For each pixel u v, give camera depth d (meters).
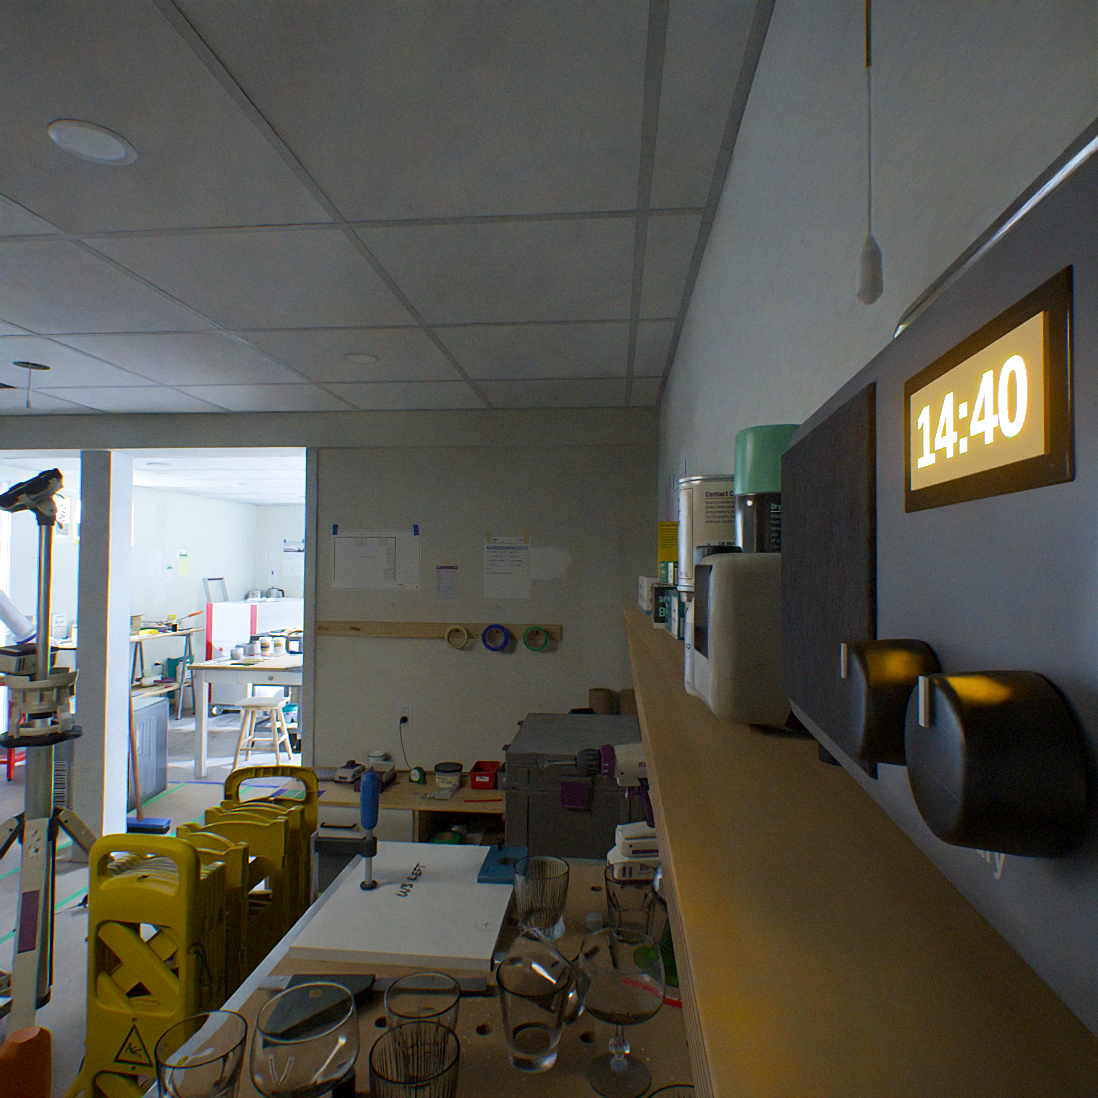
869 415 0.190
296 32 0.903
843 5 0.590
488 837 2.936
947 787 0.105
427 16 0.875
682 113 1.060
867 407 0.191
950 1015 0.133
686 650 0.450
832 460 0.226
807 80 0.701
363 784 1.176
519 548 3.150
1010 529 0.118
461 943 1.011
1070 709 0.101
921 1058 0.121
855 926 0.165
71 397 2.961
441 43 0.920
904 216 0.463
